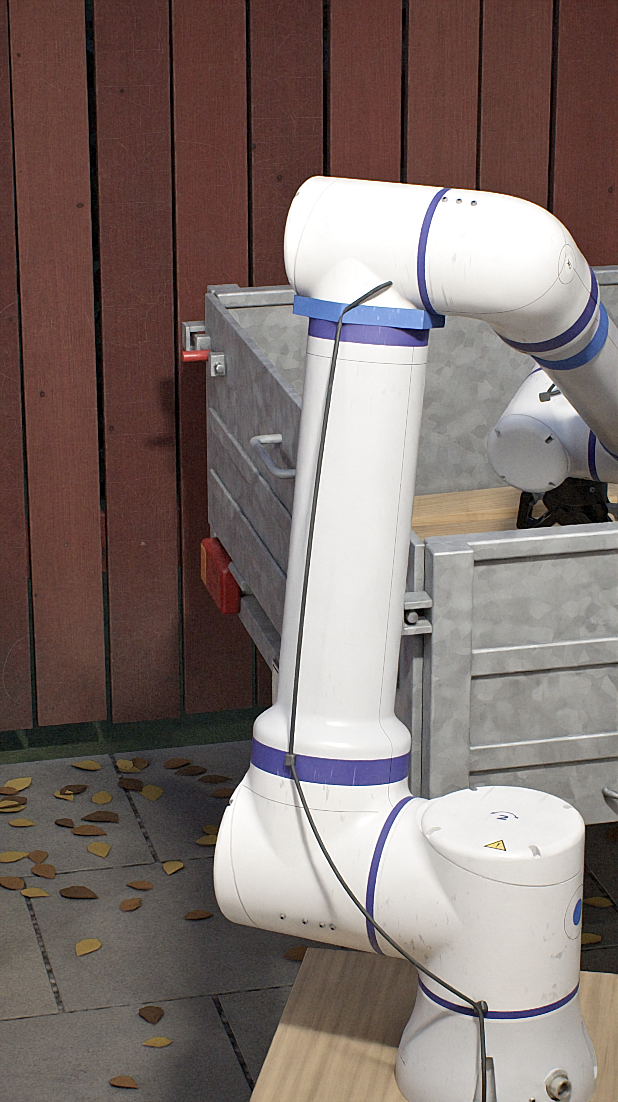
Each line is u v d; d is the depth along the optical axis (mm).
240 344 3525
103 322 4032
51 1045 3417
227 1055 3394
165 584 4198
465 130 4067
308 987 2841
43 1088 3321
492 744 2850
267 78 3967
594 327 2651
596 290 2600
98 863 3902
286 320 3766
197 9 3907
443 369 3847
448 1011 2580
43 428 4065
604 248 4186
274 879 2613
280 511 3338
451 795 2622
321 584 2581
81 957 3636
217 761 4239
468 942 2541
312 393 2574
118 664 4224
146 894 3811
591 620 2834
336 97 4001
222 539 3754
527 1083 2574
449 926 2545
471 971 2550
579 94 4092
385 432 2557
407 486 2588
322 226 2541
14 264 3969
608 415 2824
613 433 2879
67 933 3701
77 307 4015
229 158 3993
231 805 2647
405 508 2592
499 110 4068
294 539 2605
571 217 4156
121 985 3564
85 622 4187
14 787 4146
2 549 4114
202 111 3959
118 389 4073
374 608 2586
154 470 4130
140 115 3940
